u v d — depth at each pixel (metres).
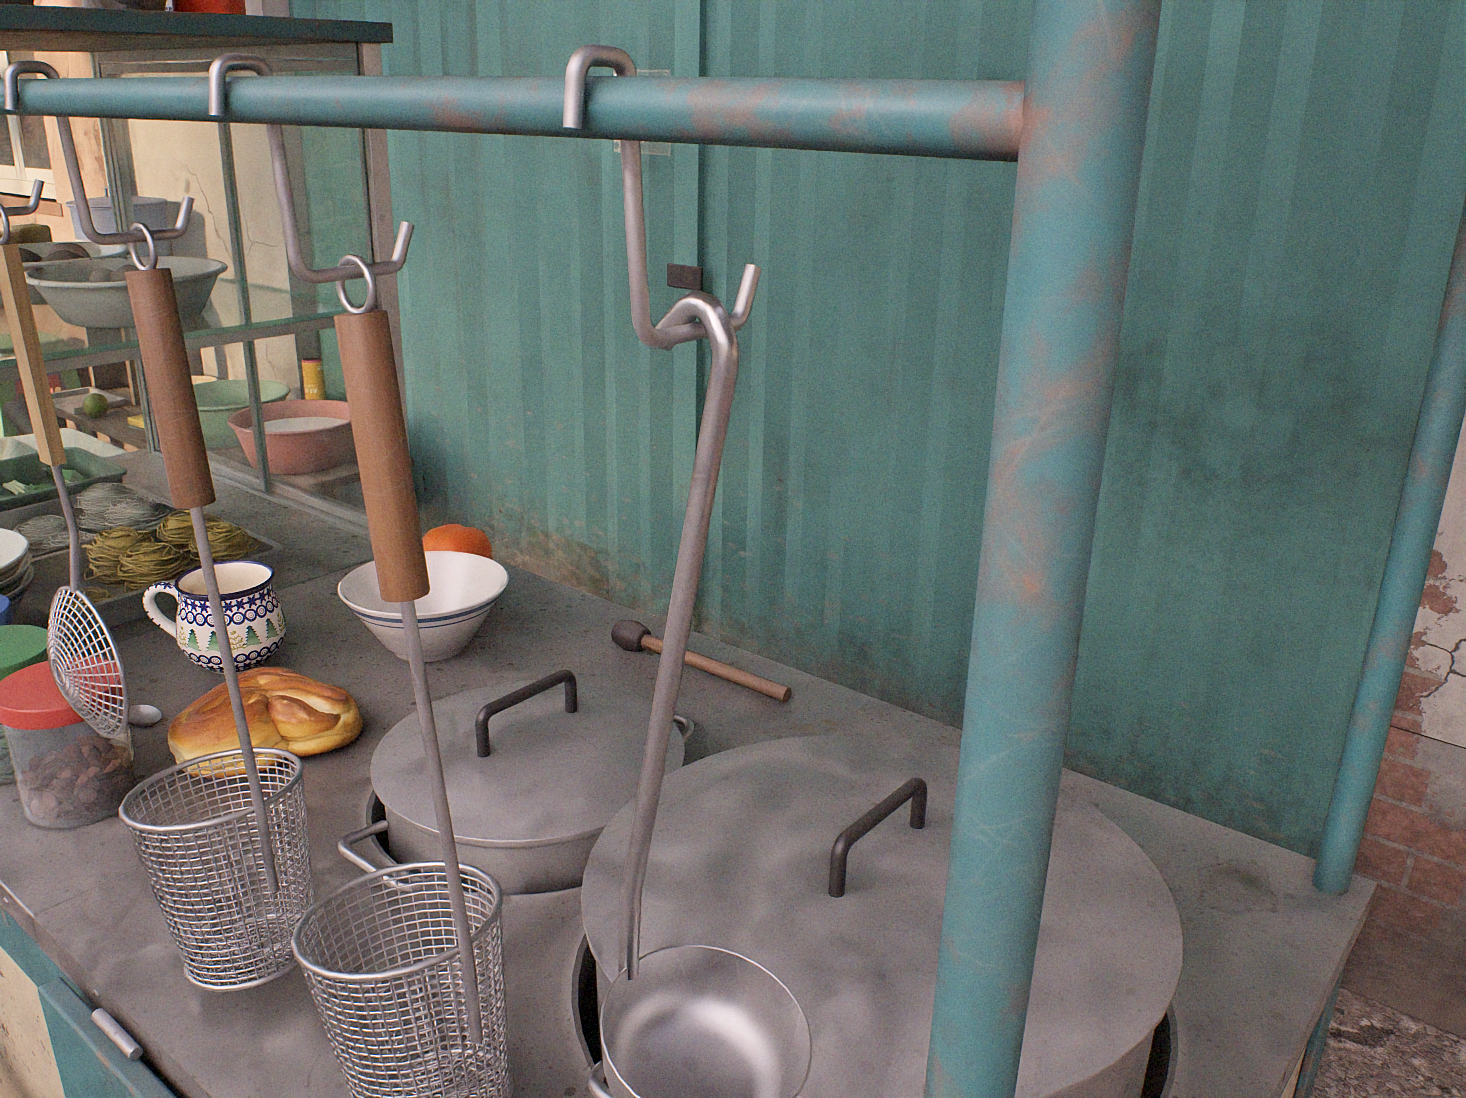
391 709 1.072
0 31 0.993
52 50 1.512
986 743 0.278
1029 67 0.233
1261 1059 0.694
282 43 1.279
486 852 0.827
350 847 0.840
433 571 1.239
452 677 1.133
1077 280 0.236
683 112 0.290
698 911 0.682
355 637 1.210
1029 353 0.245
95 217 3.549
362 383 0.476
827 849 0.730
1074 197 0.231
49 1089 0.951
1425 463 0.730
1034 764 0.275
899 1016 0.608
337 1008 0.560
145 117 0.464
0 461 1.598
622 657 1.180
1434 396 0.717
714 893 0.694
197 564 1.365
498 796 0.845
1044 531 0.255
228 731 0.946
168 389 0.590
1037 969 0.641
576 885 0.848
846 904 0.682
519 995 0.736
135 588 1.254
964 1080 0.310
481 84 0.334
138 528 1.397
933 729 1.057
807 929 0.663
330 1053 0.686
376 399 0.478
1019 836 0.282
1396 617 0.764
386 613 1.096
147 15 1.047
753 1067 0.485
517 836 0.817
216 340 1.197
